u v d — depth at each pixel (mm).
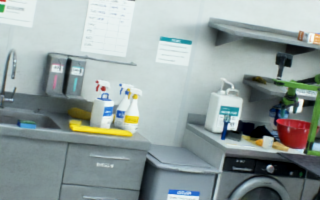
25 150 4944
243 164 5393
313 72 6134
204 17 5757
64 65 5391
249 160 5402
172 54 5725
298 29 6023
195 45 5773
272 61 6000
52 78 5381
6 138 4891
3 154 4903
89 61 5542
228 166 5358
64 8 5416
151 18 5630
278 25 5962
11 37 5333
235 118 5699
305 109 6171
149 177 5219
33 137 4922
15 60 5107
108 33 5544
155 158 5271
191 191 5236
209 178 5261
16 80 5400
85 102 5568
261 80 5849
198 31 5760
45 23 5393
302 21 6021
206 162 5437
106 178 5153
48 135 4951
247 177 5426
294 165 5525
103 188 5159
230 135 5557
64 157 5035
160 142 5827
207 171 5233
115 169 5161
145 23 5622
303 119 6182
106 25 5529
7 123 5294
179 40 5723
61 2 5401
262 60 5972
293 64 6064
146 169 5277
